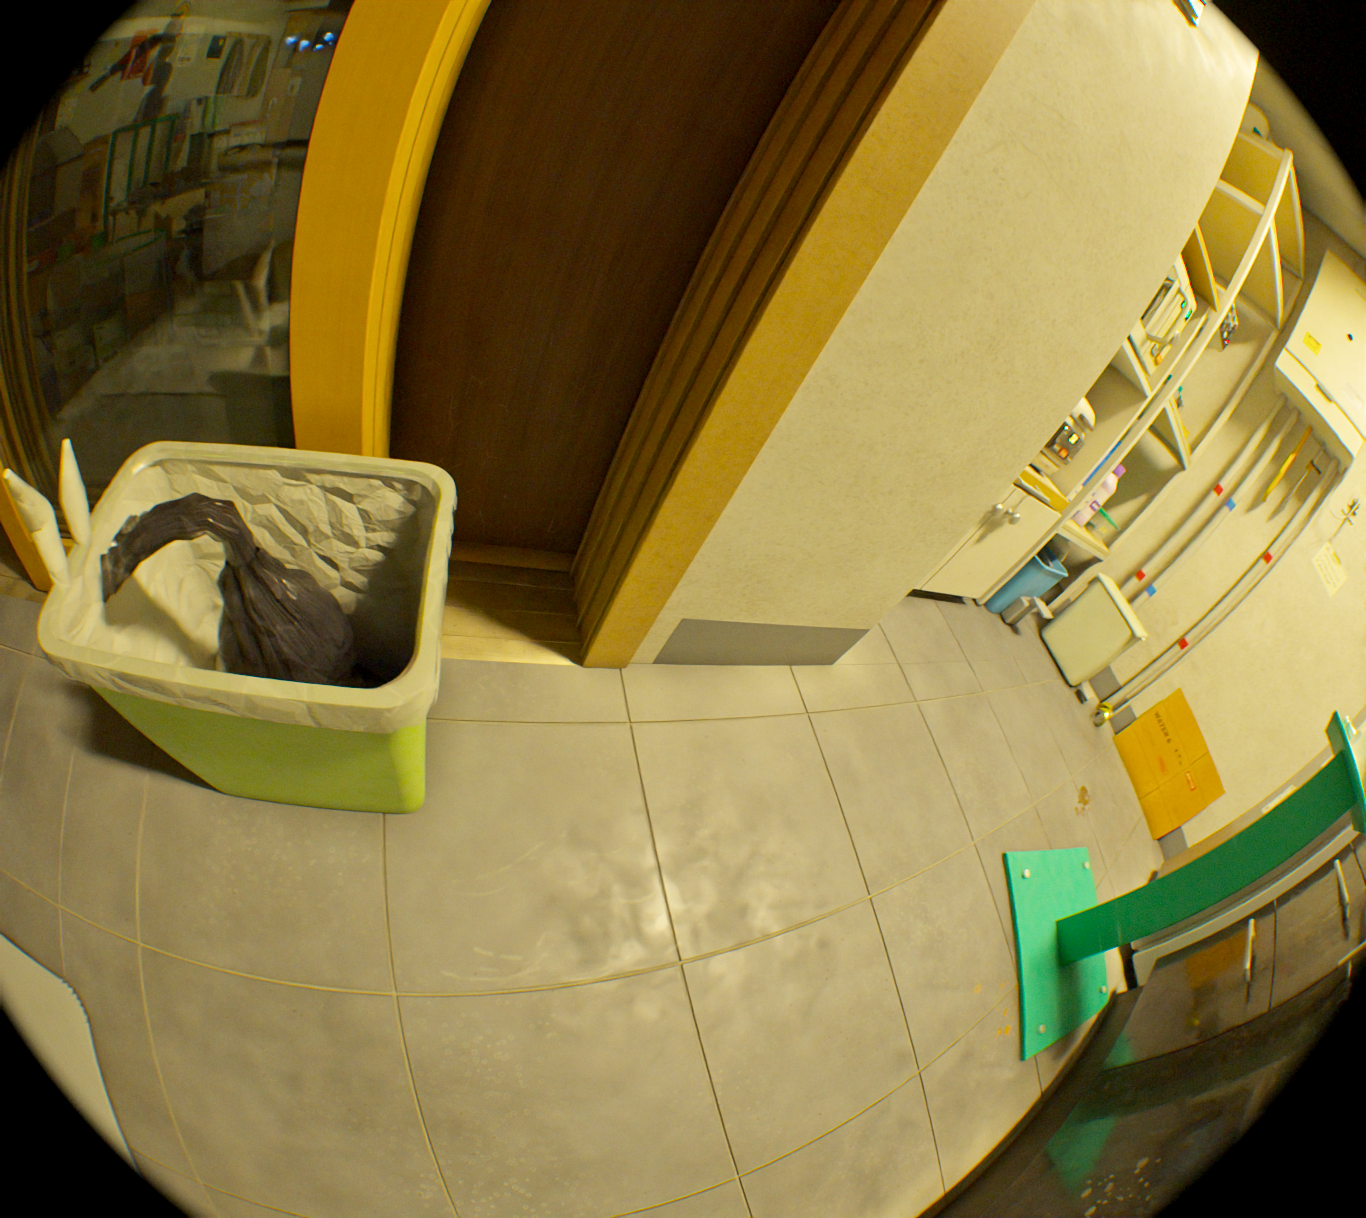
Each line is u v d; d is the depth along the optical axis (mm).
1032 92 157
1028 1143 231
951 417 425
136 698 164
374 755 270
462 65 197
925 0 121
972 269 295
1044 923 586
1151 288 295
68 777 196
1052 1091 331
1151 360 619
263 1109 128
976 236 271
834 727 733
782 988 431
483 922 379
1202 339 561
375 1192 116
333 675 302
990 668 1072
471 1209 144
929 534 579
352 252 216
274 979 240
